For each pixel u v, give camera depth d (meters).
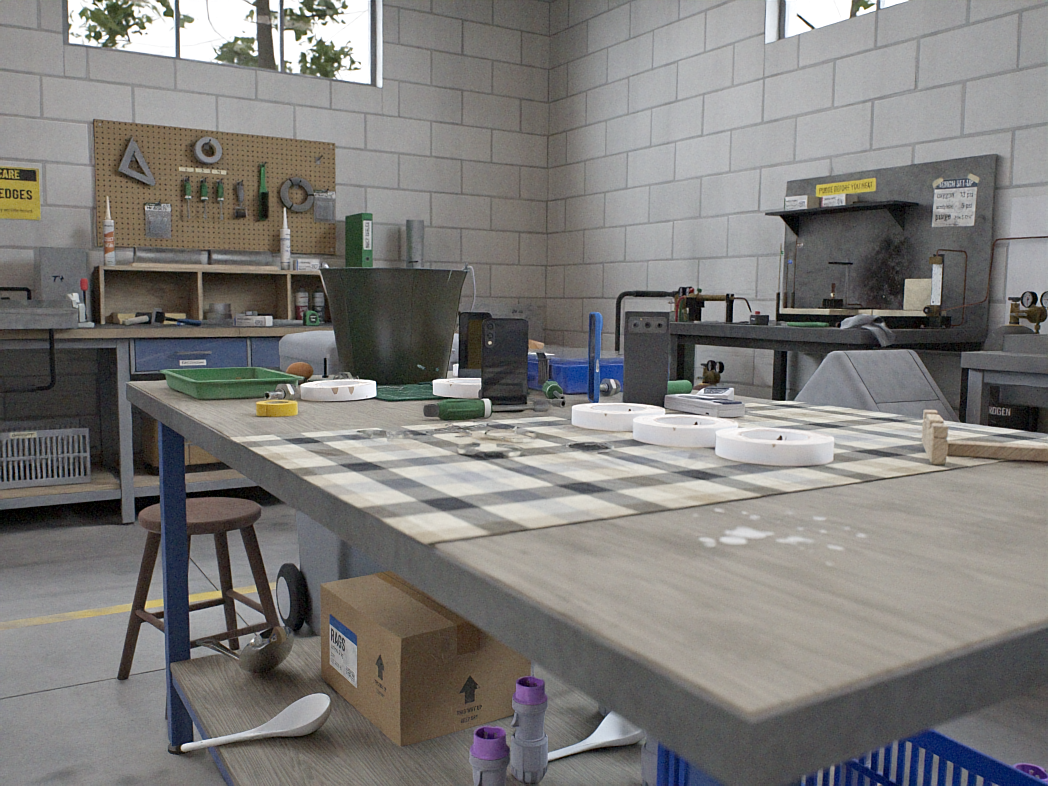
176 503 1.908
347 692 1.751
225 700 1.752
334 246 4.996
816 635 0.496
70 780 1.840
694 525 0.739
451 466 0.976
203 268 4.437
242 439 1.143
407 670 1.568
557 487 0.873
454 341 2.433
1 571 3.232
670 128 4.692
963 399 3.294
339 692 1.786
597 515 0.760
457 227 5.396
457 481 0.896
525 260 5.659
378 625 1.622
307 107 4.865
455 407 1.363
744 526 0.737
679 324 3.650
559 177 5.576
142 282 4.484
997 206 3.227
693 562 0.633
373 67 5.125
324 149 4.916
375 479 0.901
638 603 0.546
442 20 5.221
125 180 4.416
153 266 4.373
